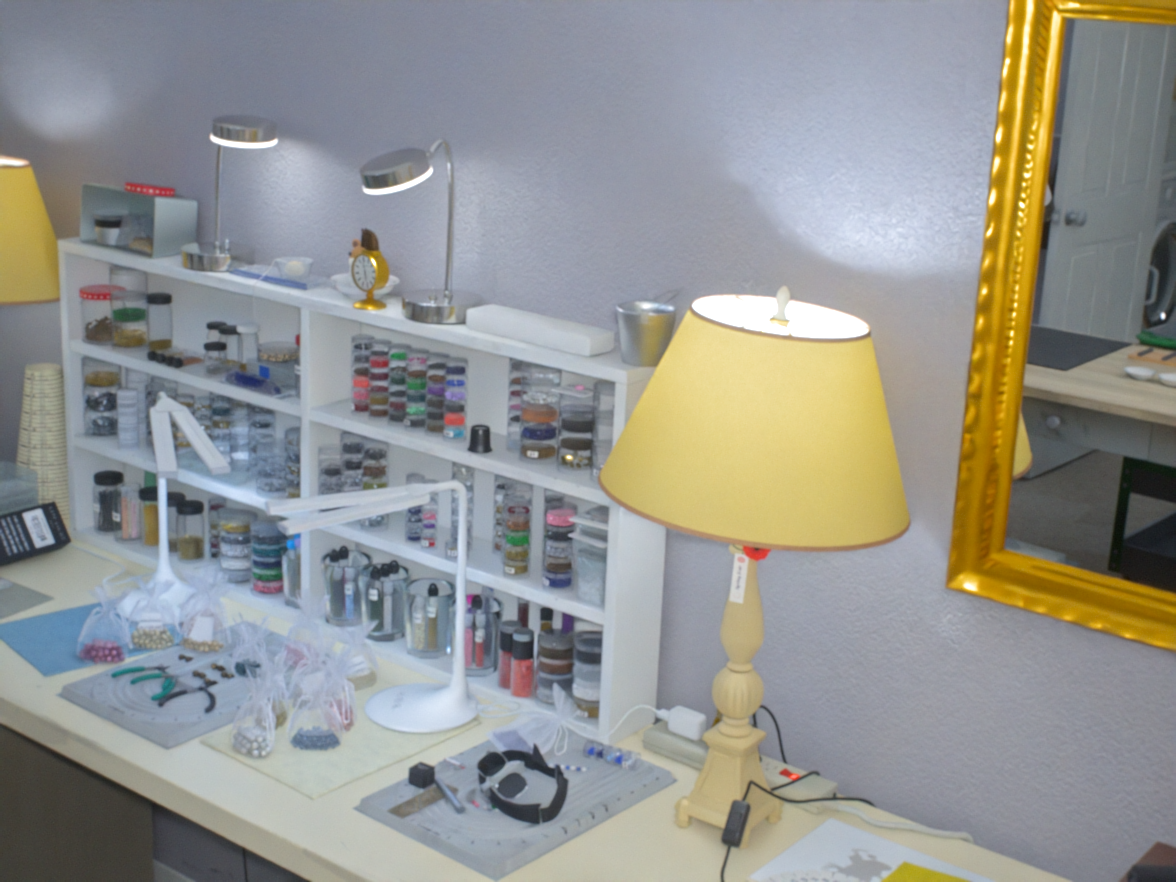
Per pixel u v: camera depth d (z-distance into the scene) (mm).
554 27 2273
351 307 2433
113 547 2897
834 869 2005
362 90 2509
